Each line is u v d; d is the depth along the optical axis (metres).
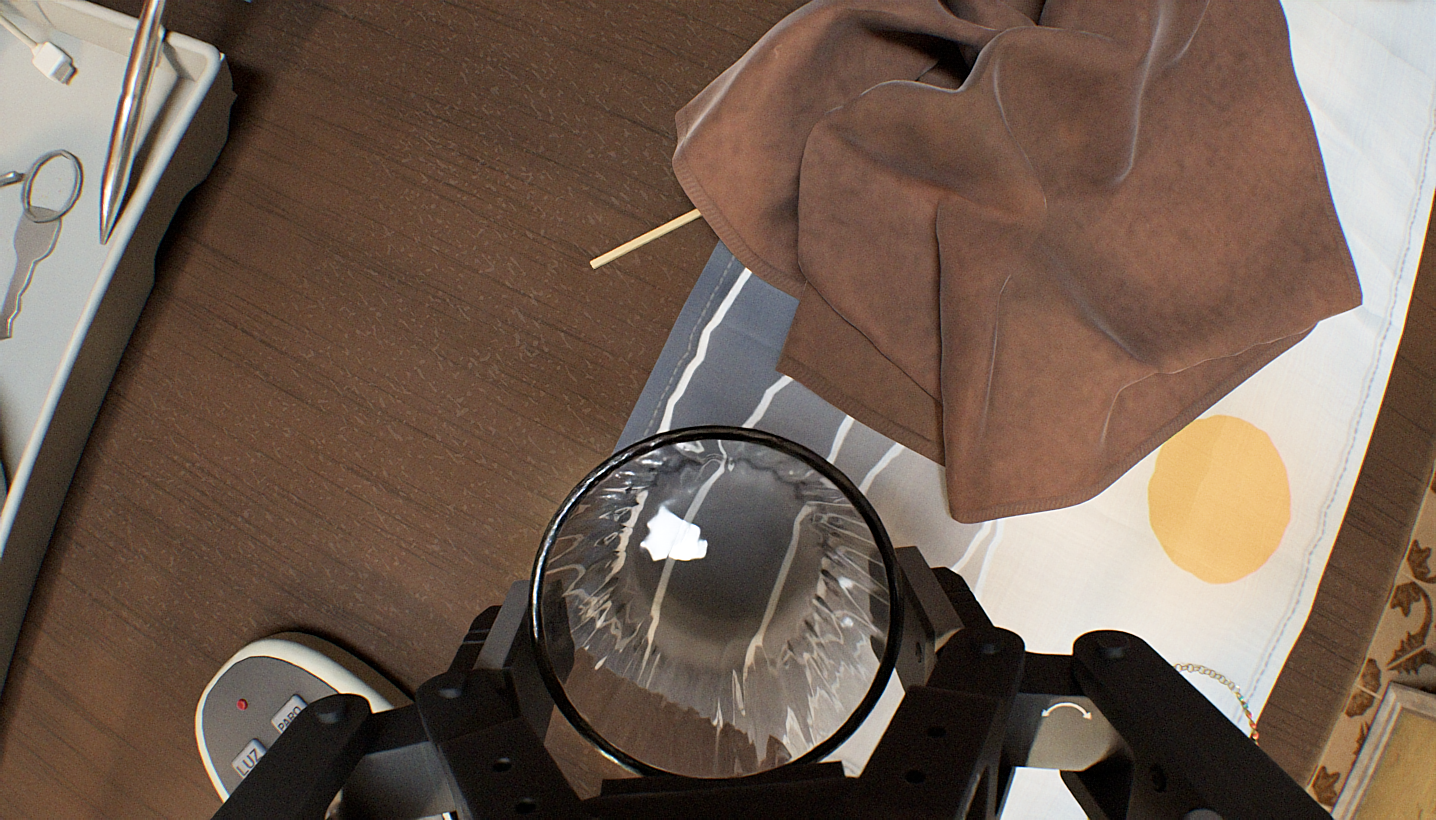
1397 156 0.249
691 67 0.258
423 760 0.119
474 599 0.246
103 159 0.248
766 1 0.259
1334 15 0.254
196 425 0.253
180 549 0.250
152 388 0.254
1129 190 0.248
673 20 0.260
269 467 0.251
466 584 0.246
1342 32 0.253
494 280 0.254
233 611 0.247
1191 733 0.095
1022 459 0.235
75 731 0.245
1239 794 0.083
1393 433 0.242
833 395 0.239
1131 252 0.247
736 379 0.248
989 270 0.216
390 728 0.123
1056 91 0.213
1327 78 0.252
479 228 0.255
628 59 0.259
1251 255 0.244
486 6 0.262
